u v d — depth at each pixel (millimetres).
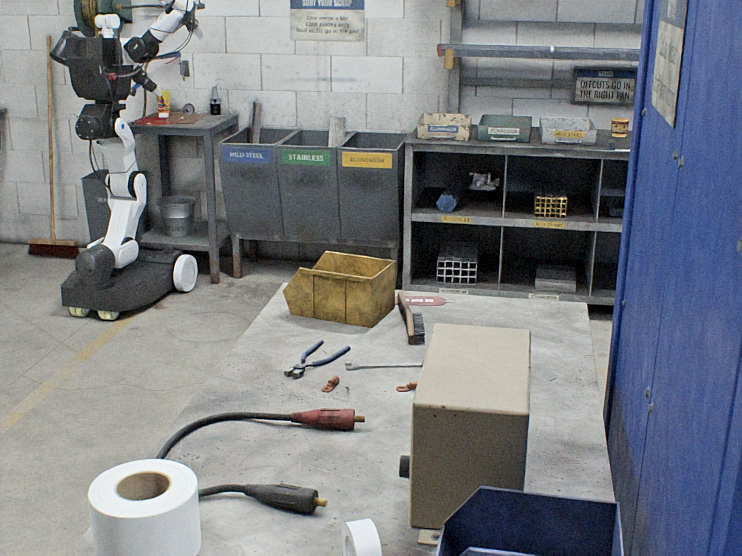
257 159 4730
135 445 3346
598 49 4421
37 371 3948
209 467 1537
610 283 4668
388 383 1852
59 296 4844
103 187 5195
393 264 2205
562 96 4852
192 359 4081
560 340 2068
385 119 5068
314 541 1341
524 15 4751
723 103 1111
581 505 1229
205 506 1426
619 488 1866
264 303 4761
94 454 3281
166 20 4236
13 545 2756
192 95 5225
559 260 5029
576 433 1656
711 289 1115
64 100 5379
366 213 4799
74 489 3059
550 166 4886
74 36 4425
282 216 4921
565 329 2131
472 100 4946
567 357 1978
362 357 1974
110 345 4224
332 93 5074
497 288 4587
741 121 1011
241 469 1532
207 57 5136
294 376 1868
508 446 1295
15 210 5683
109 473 1319
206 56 5135
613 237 4949
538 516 1249
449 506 1346
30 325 4452
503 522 1264
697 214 1234
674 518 1250
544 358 1973
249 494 1434
